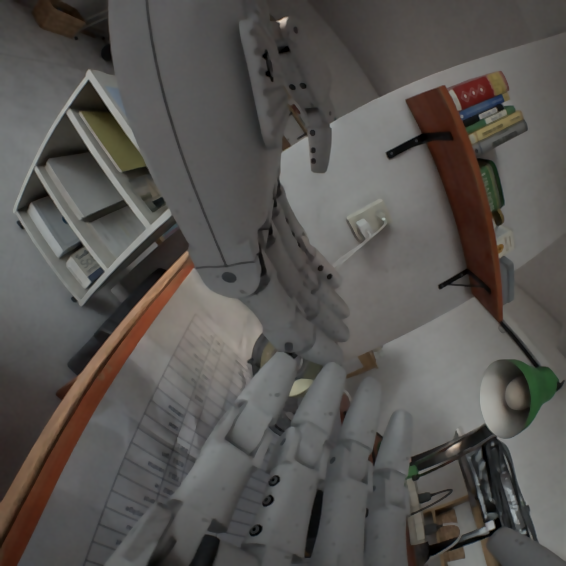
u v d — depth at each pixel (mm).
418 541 297
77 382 94
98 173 627
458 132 401
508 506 325
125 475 76
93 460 68
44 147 418
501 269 578
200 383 150
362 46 2062
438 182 625
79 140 536
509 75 398
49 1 574
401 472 68
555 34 267
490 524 340
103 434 80
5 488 221
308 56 87
